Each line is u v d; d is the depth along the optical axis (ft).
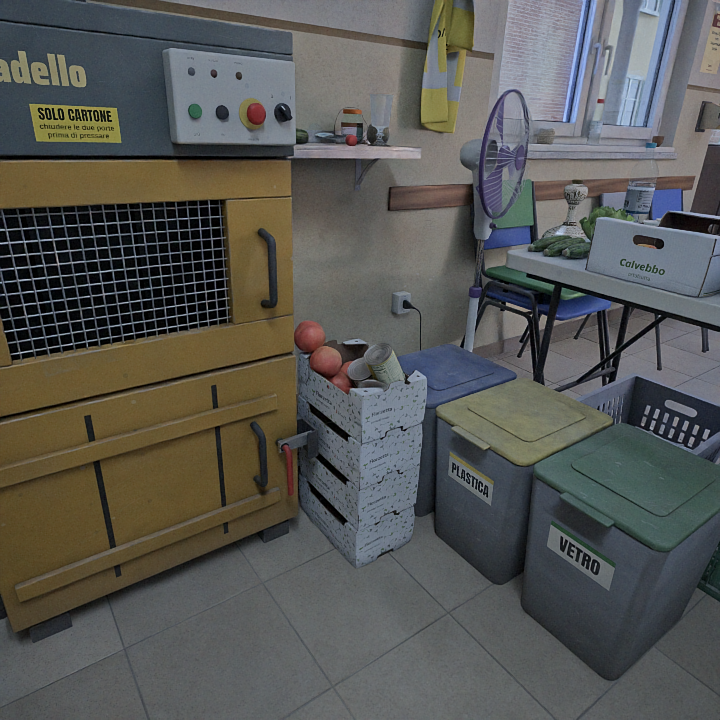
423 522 5.212
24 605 3.669
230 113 3.218
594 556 3.545
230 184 3.515
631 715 3.545
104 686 3.597
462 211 7.585
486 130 5.318
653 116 9.992
